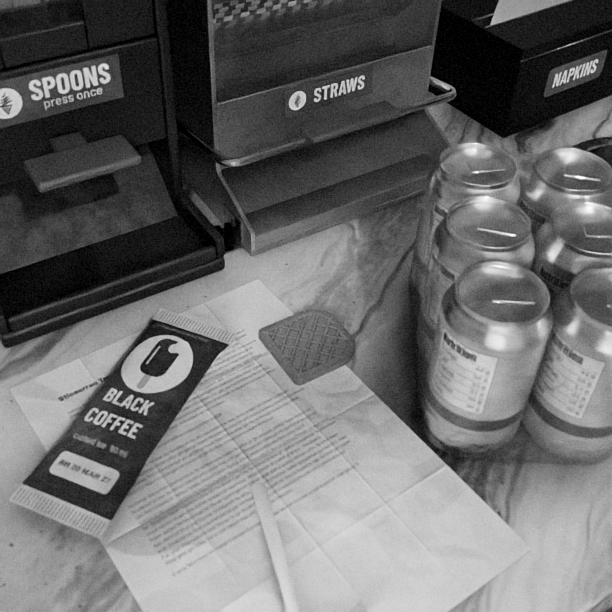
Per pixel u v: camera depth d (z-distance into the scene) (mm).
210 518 496
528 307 465
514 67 776
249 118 665
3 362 586
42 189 547
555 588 469
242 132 670
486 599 463
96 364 586
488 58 799
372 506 505
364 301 642
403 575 472
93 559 475
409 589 466
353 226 712
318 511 502
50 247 652
